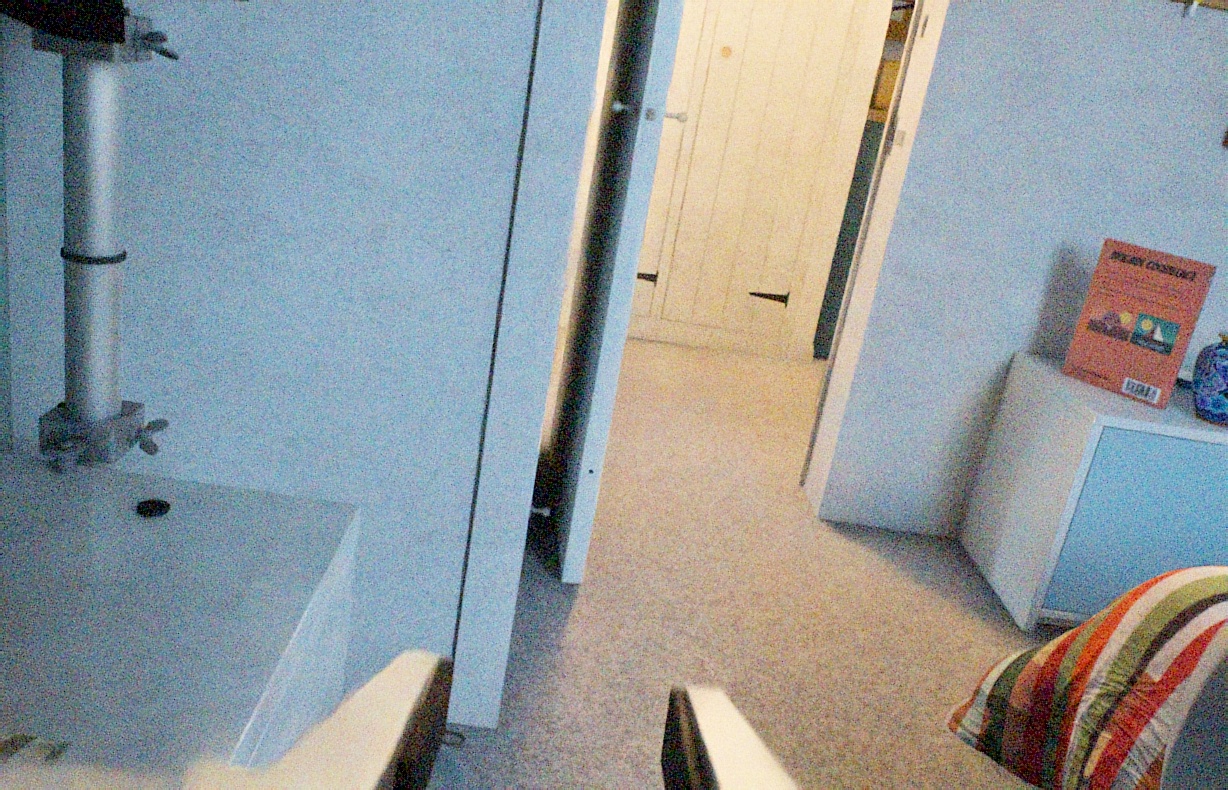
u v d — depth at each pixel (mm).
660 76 1619
